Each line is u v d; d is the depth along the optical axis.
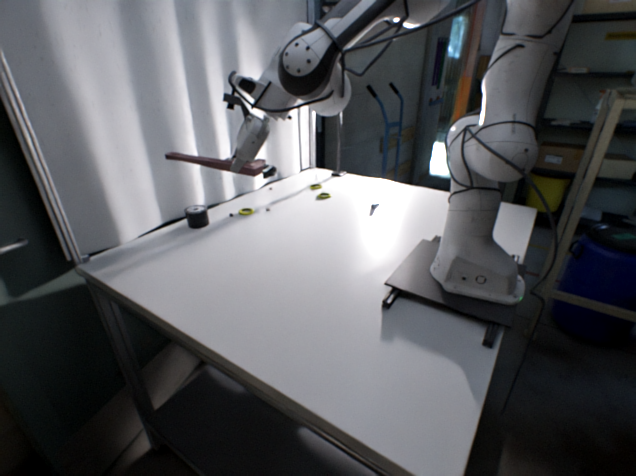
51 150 0.907
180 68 1.142
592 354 1.886
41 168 0.867
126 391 1.370
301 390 0.614
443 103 9.039
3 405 1.266
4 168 0.871
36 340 1.013
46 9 0.814
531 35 0.604
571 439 1.464
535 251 2.904
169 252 1.062
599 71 2.989
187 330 0.753
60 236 0.986
